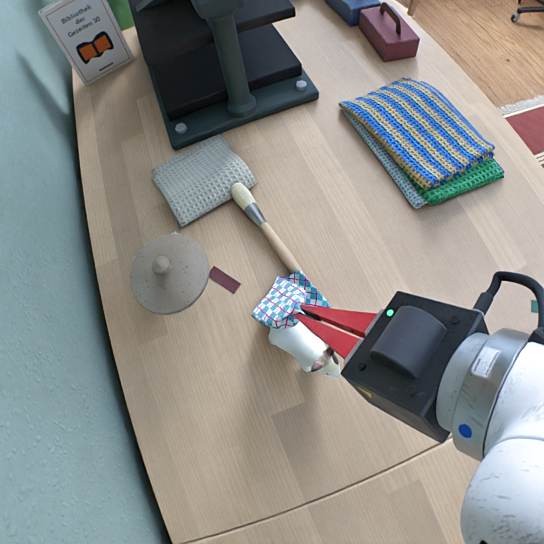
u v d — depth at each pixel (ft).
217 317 1.564
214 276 1.624
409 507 1.239
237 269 1.631
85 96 2.146
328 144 1.826
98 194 1.846
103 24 1.895
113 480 1.241
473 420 0.538
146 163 1.885
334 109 1.906
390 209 1.673
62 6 1.657
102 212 1.803
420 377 0.668
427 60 2.008
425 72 1.971
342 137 1.835
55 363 1.217
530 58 5.799
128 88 2.121
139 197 1.812
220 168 1.731
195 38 1.500
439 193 1.585
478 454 0.547
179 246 1.375
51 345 1.236
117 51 2.103
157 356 1.525
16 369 0.991
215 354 1.510
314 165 1.787
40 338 1.183
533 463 0.376
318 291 1.505
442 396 0.617
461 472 1.264
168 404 1.452
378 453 1.324
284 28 2.198
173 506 1.306
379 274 1.571
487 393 0.528
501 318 1.456
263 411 1.416
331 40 2.120
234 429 1.400
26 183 1.432
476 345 0.620
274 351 1.496
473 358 0.601
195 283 1.323
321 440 1.360
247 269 1.627
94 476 1.140
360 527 1.230
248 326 1.540
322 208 1.701
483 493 0.411
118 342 1.559
